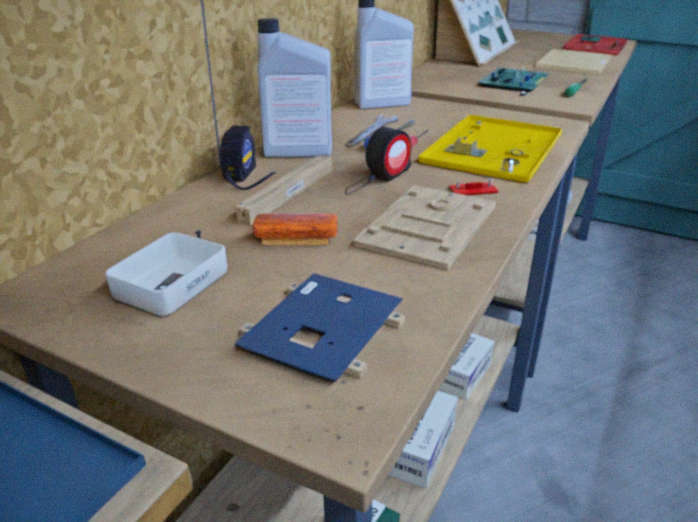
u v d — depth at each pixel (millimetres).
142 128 970
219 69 1101
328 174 1127
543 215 1494
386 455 545
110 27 866
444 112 1475
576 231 2863
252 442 558
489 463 1657
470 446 1711
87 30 833
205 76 1074
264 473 1277
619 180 2796
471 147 1192
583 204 2950
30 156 802
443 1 1922
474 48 1897
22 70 761
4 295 773
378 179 1105
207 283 783
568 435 1743
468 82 1738
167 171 1046
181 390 619
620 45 2252
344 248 880
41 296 771
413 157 1204
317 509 1198
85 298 767
